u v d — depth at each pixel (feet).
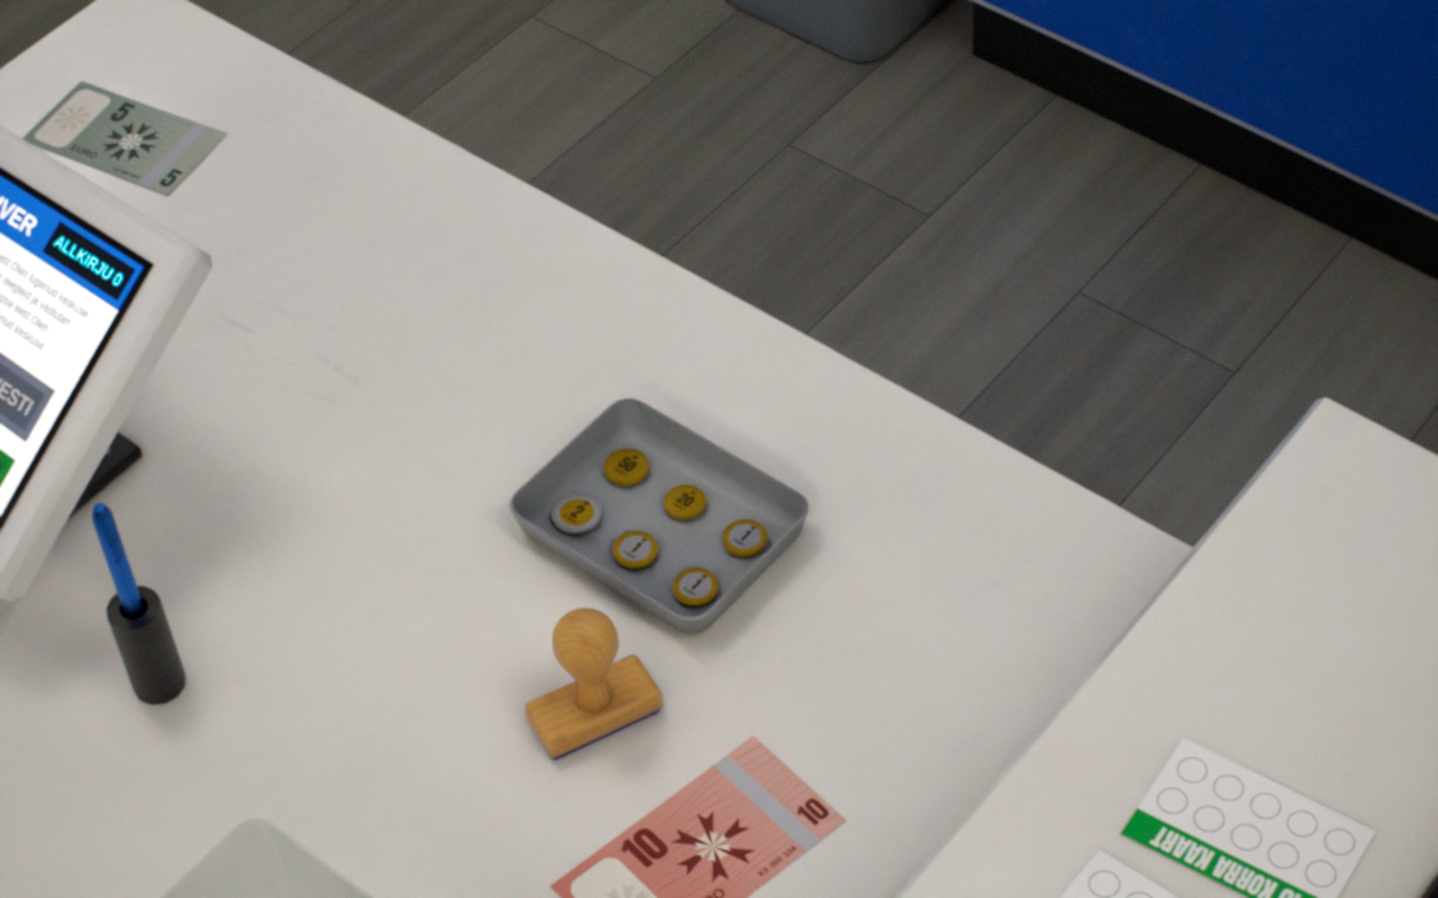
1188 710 3.461
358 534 4.386
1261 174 8.376
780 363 4.612
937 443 4.466
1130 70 8.354
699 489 4.394
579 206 8.533
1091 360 7.959
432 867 3.927
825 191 8.528
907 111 8.782
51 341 4.140
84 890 3.918
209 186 5.005
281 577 4.329
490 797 4.011
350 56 9.124
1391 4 7.356
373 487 4.457
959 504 4.371
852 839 3.928
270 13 9.318
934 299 8.167
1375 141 7.736
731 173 8.608
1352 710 3.445
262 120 5.131
